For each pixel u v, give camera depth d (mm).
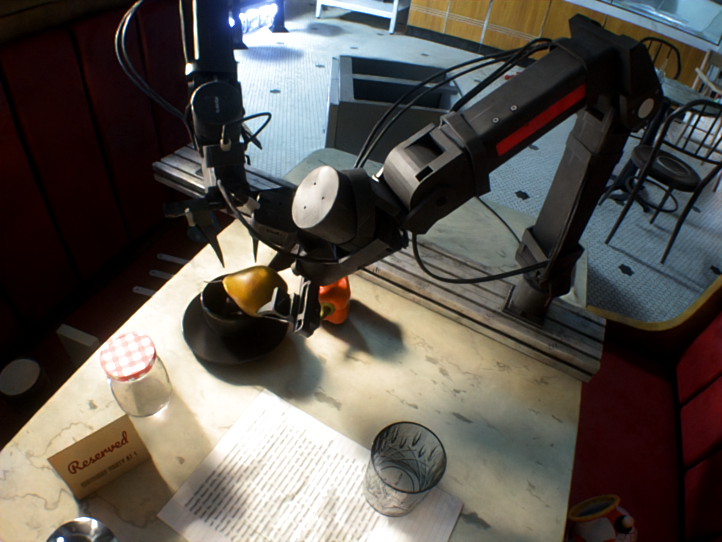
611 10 3755
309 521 478
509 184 2576
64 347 910
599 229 2361
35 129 773
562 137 3226
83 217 960
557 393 646
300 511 485
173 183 892
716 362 880
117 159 1003
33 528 416
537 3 4014
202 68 577
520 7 4105
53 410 525
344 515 488
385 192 431
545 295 652
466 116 416
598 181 506
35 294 887
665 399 999
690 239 2441
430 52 4372
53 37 743
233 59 594
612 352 1095
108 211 1027
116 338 508
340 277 484
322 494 503
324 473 523
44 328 1029
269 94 3106
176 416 550
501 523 497
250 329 620
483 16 4308
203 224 556
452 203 419
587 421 937
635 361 1081
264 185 877
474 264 779
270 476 511
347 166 1044
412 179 404
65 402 536
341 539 468
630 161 2264
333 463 533
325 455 540
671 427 939
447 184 409
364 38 4458
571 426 606
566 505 519
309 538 464
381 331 697
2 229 769
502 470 549
